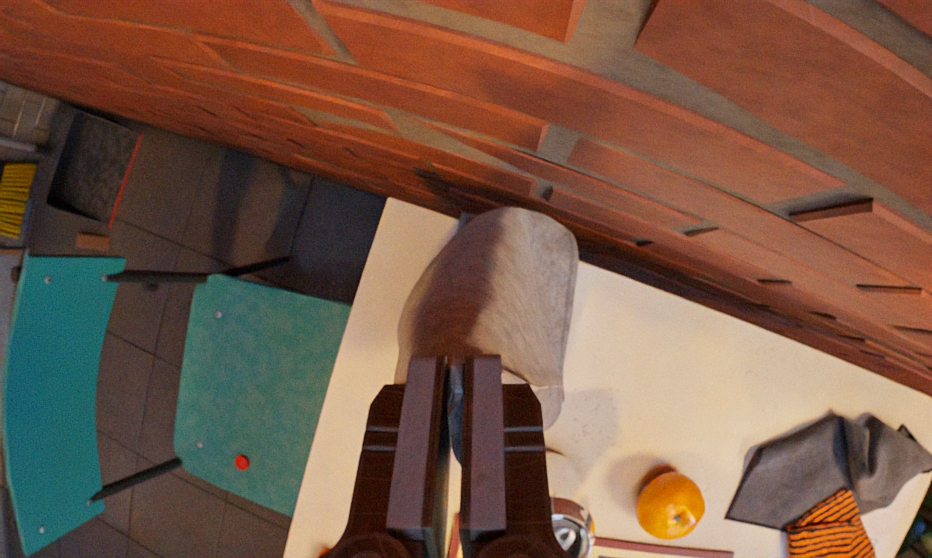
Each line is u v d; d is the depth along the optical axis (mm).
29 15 252
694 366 456
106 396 1305
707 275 521
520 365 150
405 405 84
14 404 461
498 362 92
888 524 448
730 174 191
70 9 219
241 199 1236
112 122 1222
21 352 460
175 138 1241
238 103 440
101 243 1264
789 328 746
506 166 366
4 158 1106
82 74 505
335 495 488
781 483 452
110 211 1265
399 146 424
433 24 158
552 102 189
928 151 100
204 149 1236
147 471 726
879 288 258
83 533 1351
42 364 501
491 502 70
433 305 177
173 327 1272
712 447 459
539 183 387
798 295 400
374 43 183
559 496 364
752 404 454
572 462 469
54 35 299
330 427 484
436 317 154
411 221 466
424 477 73
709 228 314
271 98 381
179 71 351
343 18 164
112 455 1317
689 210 283
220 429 796
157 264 1265
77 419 582
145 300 1274
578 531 349
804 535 439
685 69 128
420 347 131
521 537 64
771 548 460
